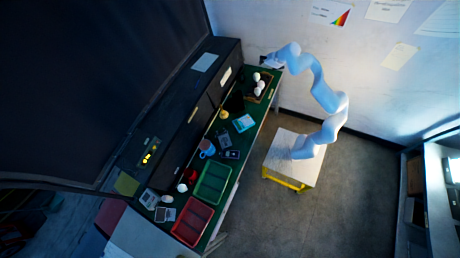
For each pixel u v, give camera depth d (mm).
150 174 881
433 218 1056
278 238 1534
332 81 1406
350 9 856
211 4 1227
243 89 1497
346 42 1048
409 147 1511
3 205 1932
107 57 710
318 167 1221
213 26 1425
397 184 1560
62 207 1978
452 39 749
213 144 1281
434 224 1039
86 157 758
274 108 2179
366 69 1144
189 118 1071
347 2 833
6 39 432
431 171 1208
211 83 1165
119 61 779
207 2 1222
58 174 643
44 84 520
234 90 1507
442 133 1167
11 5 425
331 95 685
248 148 1226
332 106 687
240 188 1824
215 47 1331
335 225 1502
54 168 626
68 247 1709
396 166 1648
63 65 558
